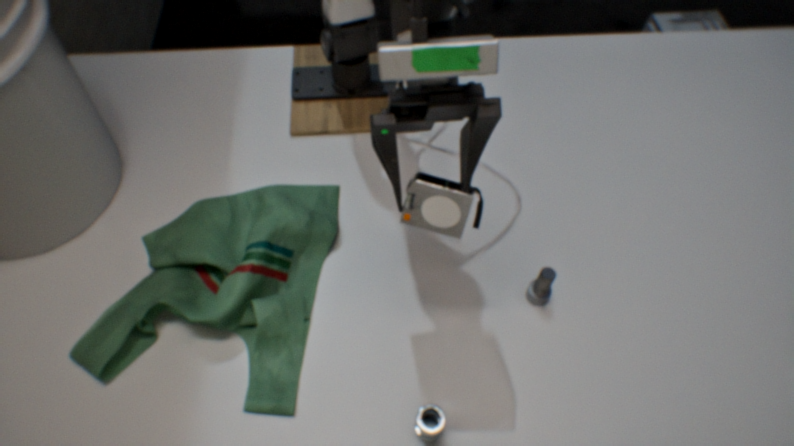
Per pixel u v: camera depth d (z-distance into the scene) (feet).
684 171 2.782
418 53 1.358
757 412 2.154
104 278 2.461
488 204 2.675
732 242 2.563
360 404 2.171
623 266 2.496
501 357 2.272
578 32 7.385
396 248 2.544
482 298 2.412
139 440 2.098
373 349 2.289
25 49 1.923
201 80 3.122
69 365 2.251
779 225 2.612
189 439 2.100
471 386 2.209
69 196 2.403
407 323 2.350
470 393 2.194
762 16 7.573
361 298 2.411
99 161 2.523
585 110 3.003
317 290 2.431
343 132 2.898
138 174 2.769
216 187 2.727
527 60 3.211
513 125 2.944
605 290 2.433
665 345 2.299
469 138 1.637
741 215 2.642
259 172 2.776
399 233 2.587
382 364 2.256
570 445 2.090
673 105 3.024
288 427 2.124
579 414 2.151
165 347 2.293
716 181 2.750
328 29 2.656
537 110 3.002
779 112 2.998
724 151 2.852
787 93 3.074
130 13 6.625
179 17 7.542
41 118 2.110
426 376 2.230
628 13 7.597
